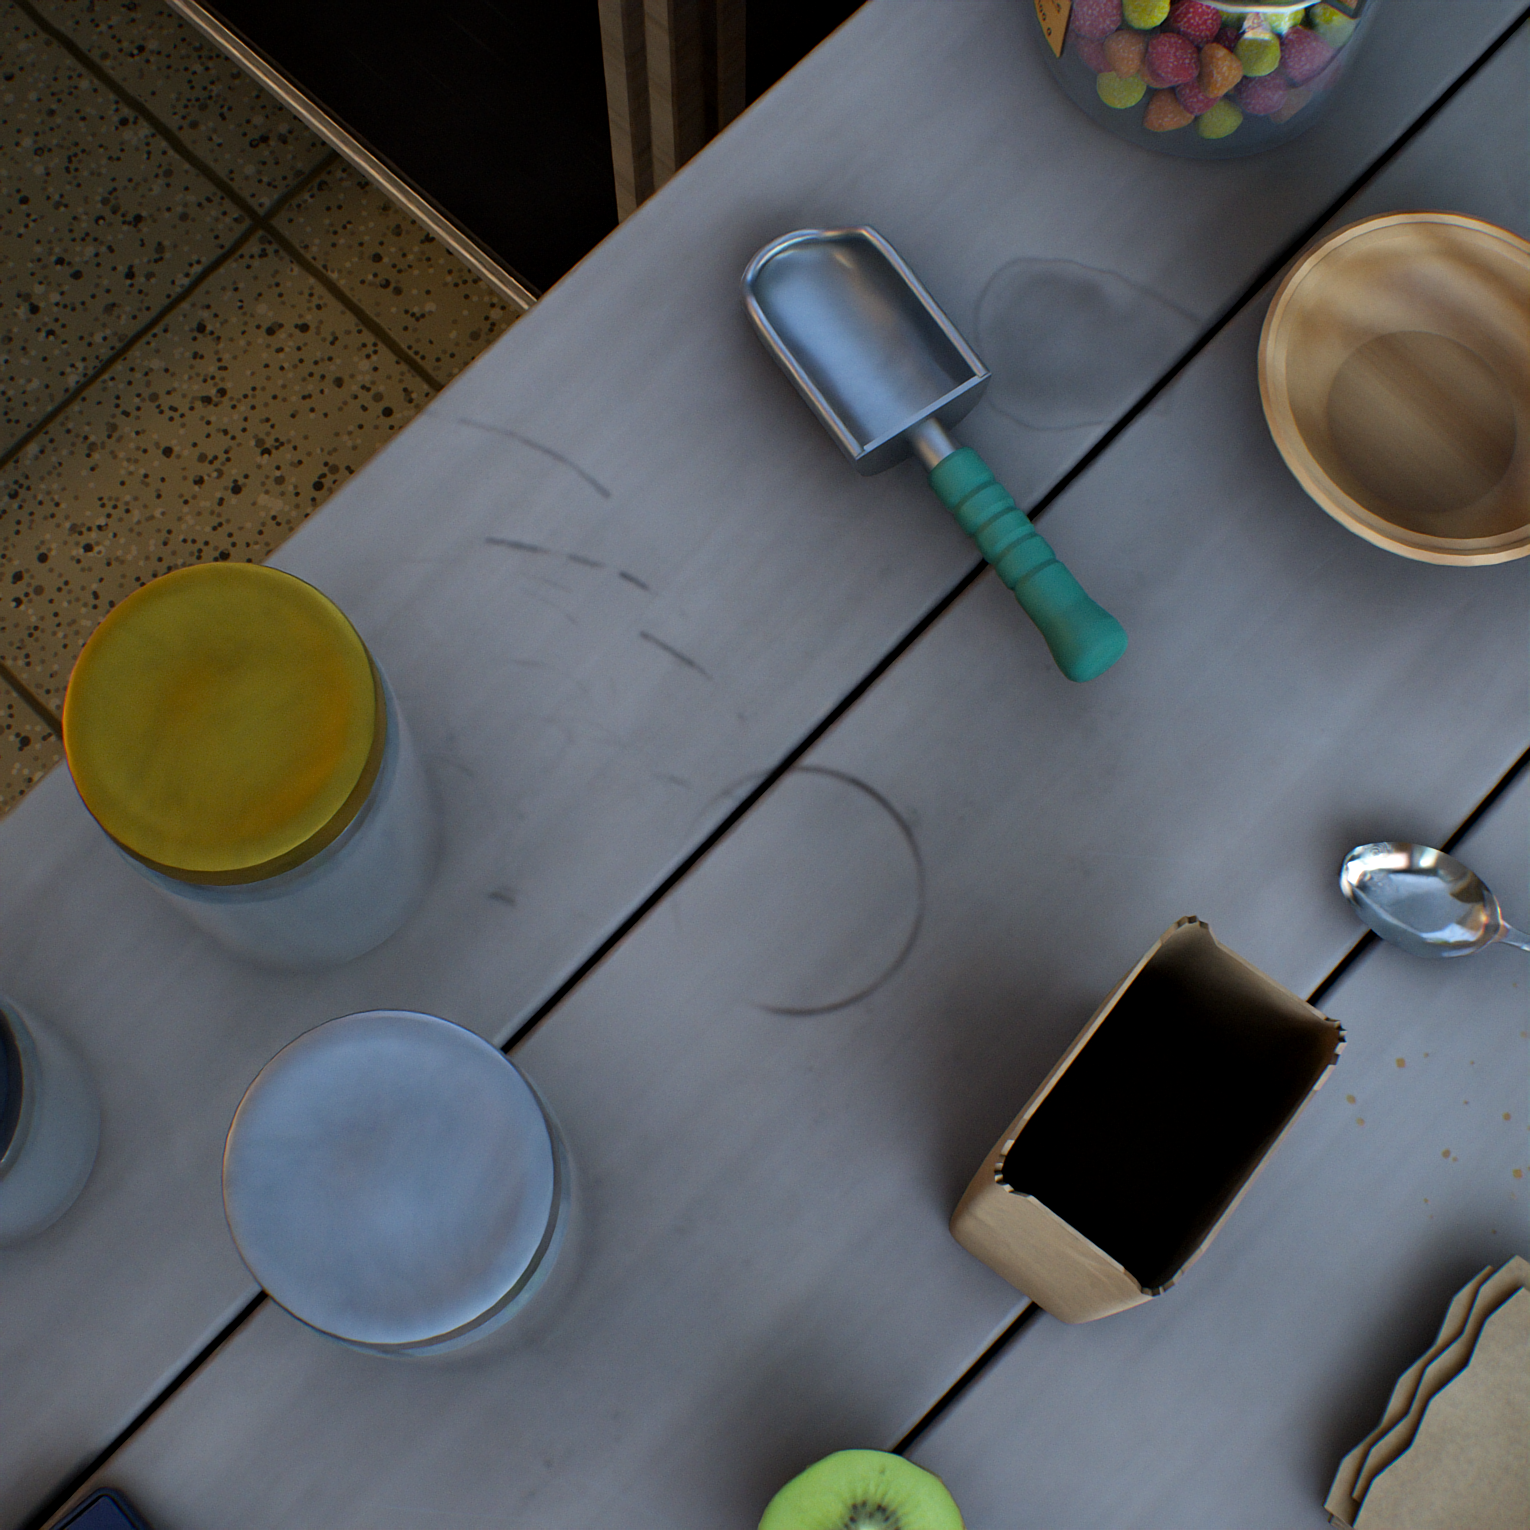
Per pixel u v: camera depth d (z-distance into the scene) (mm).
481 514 713
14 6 1601
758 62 1335
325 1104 557
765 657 703
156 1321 657
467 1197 552
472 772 695
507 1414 653
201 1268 661
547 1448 651
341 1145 554
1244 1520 648
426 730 697
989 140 743
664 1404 654
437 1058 559
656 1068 676
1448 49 754
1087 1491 650
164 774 574
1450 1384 641
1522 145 746
